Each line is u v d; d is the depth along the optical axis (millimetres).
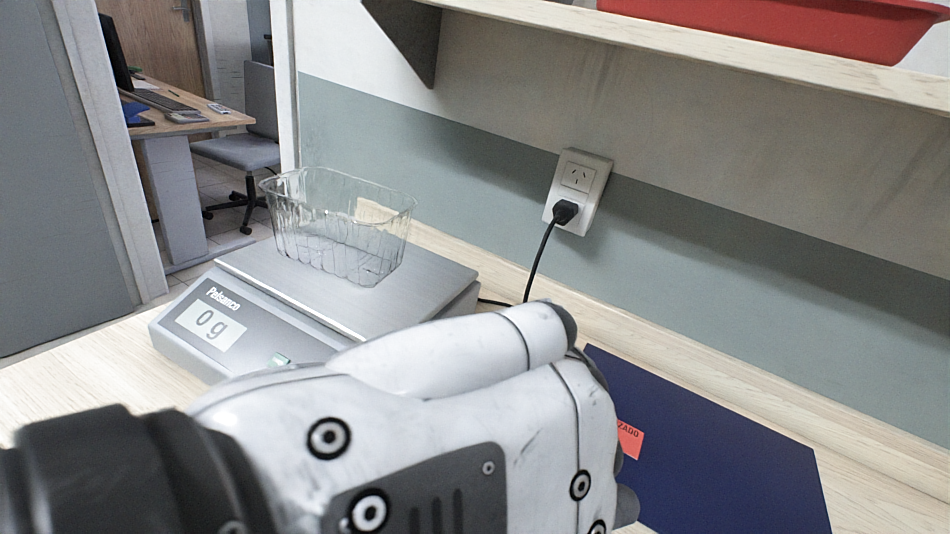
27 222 1403
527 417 98
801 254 550
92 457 56
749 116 520
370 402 85
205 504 59
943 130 445
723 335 640
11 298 1455
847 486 558
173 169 1897
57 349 507
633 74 563
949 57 423
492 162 714
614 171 624
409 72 724
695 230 601
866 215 503
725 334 638
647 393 635
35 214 1411
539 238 727
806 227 536
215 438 71
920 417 557
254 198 2660
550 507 101
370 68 759
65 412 443
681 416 607
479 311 738
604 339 722
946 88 285
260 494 66
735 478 531
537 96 635
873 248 512
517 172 699
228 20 3373
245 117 2083
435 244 822
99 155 1512
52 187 1417
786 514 500
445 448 87
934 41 423
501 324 106
